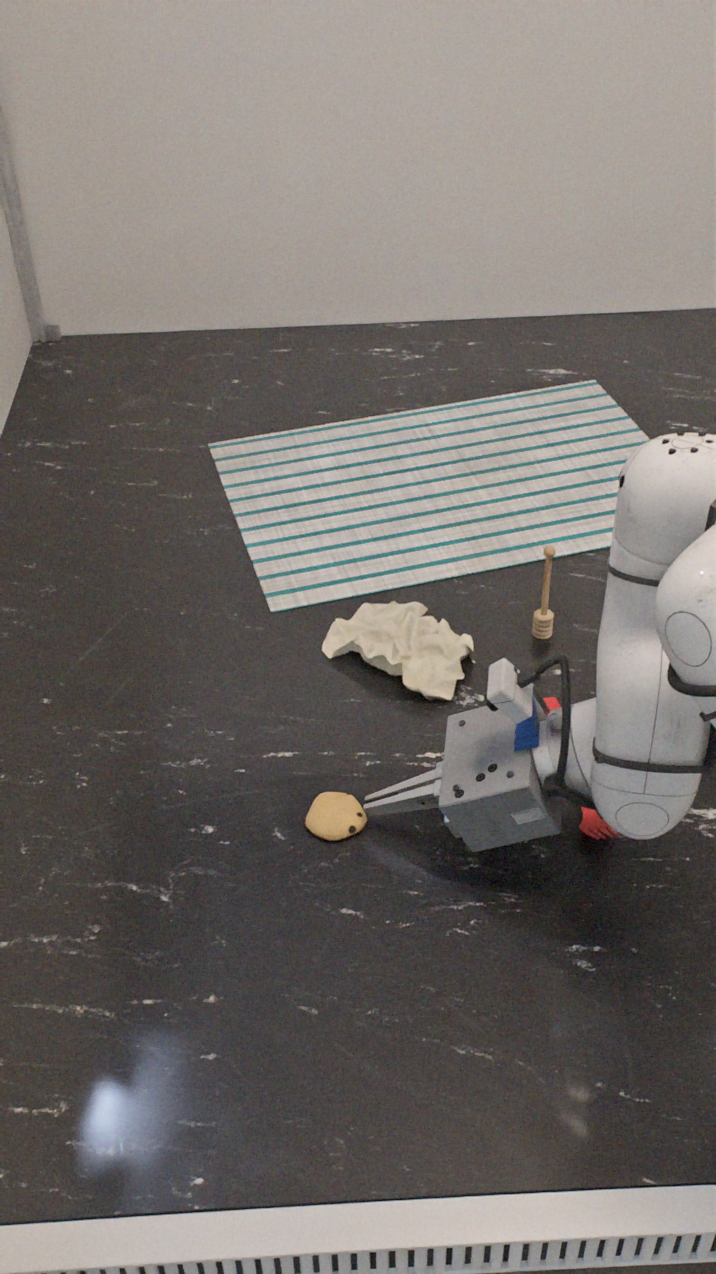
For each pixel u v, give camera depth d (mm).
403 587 1322
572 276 1784
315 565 1354
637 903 993
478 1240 796
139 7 1535
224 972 951
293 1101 868
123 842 1054
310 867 1028
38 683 1215
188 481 1494
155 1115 863
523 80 1610
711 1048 893
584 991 931
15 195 1654
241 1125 855
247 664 1230
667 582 693
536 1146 839
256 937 975
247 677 1215
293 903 1000
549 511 1425
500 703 915
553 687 1194
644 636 829
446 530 1400
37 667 1234
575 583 1321
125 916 994
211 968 954
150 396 1660
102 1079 885
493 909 991
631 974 942
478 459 1516
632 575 816
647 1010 918
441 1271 820
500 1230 800
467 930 976
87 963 961
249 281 1765
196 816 1075
